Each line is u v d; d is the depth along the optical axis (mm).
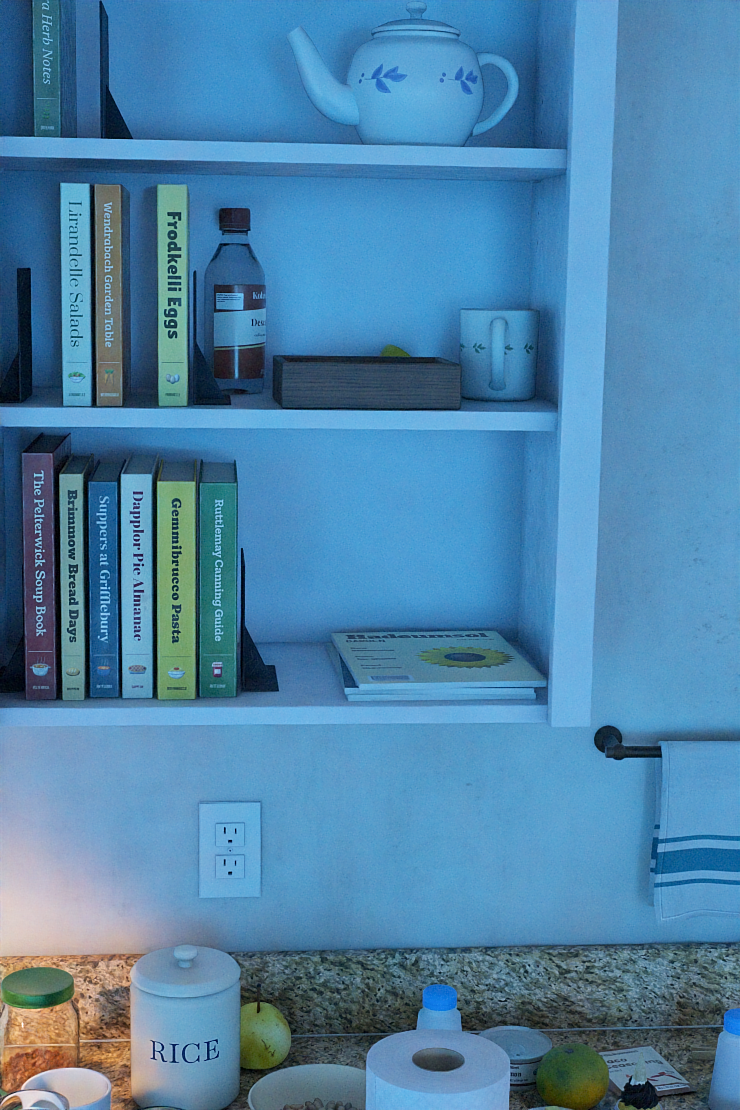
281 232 1913
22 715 1682
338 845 2049
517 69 1906
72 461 1801
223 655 1729
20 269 1681
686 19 1923
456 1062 1514
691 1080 1968
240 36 1874
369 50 1701
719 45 1931
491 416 1688
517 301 1949
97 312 1655
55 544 1693
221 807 2024
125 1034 2042
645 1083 1840
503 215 1932
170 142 1617
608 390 1986
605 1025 2095
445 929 2079
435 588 1997
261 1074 1964
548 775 2058
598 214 1631
